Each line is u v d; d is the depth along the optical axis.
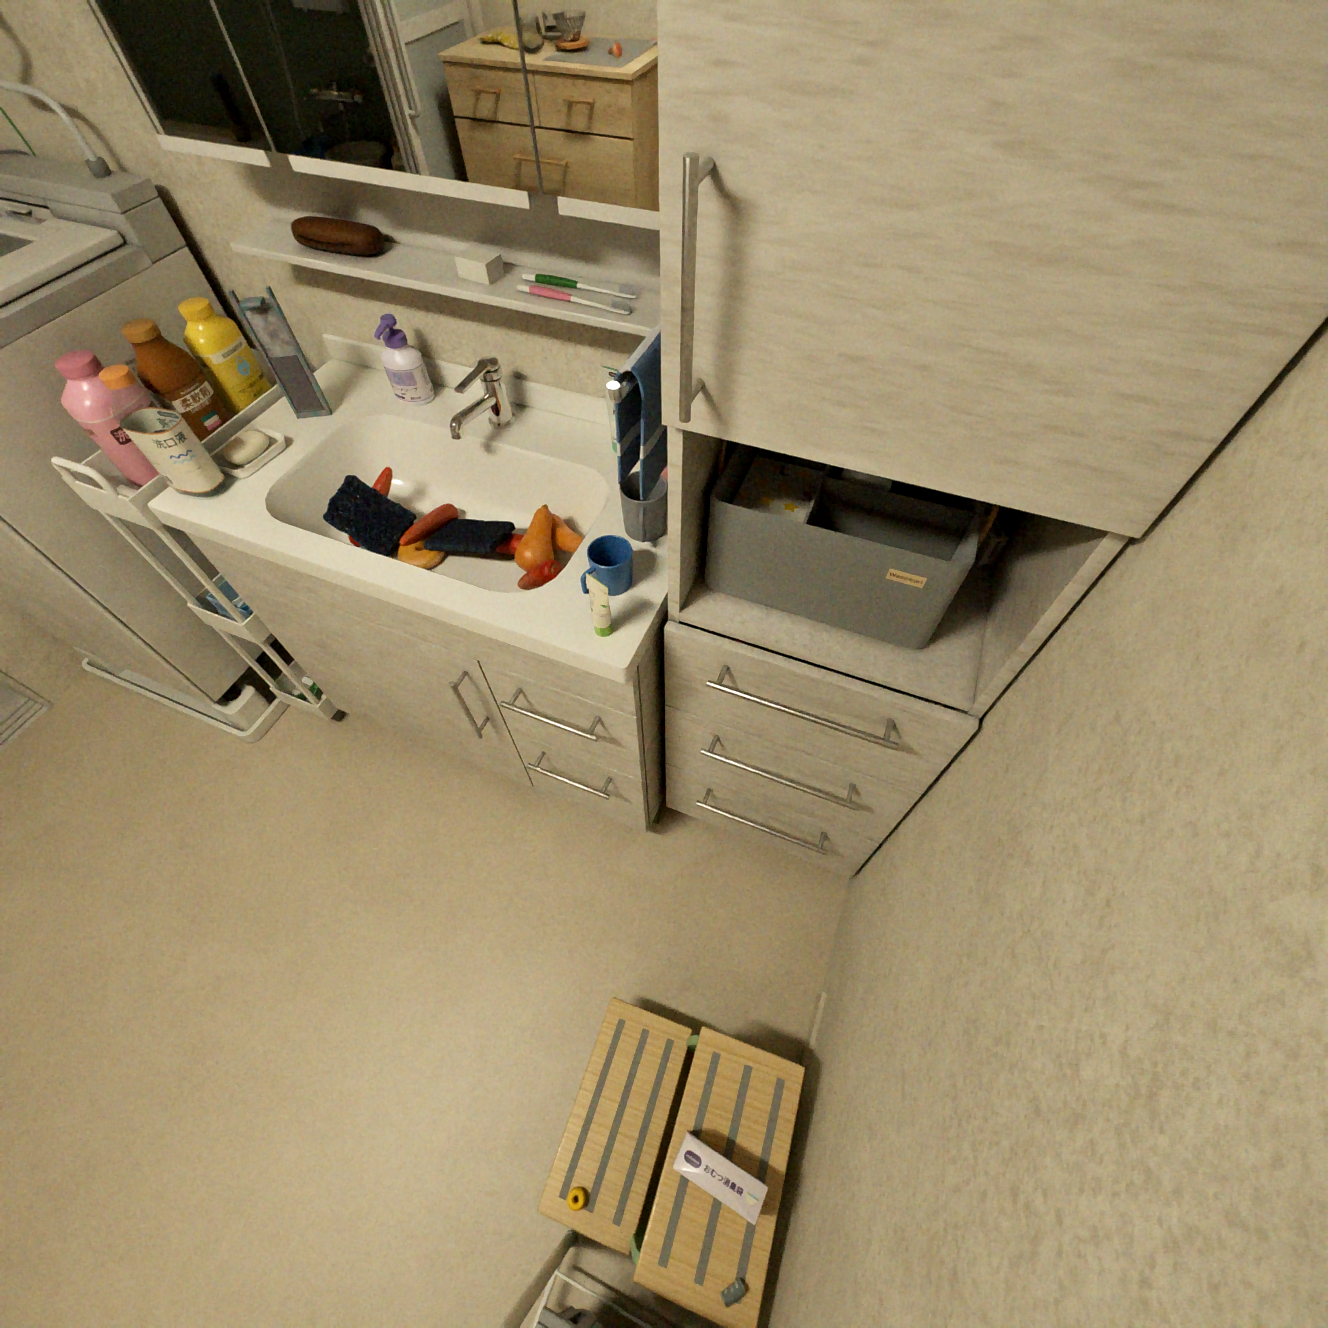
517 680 1.078
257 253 1.053
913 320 0.478
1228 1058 0.293
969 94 0.372
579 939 1.412
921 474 0.574
